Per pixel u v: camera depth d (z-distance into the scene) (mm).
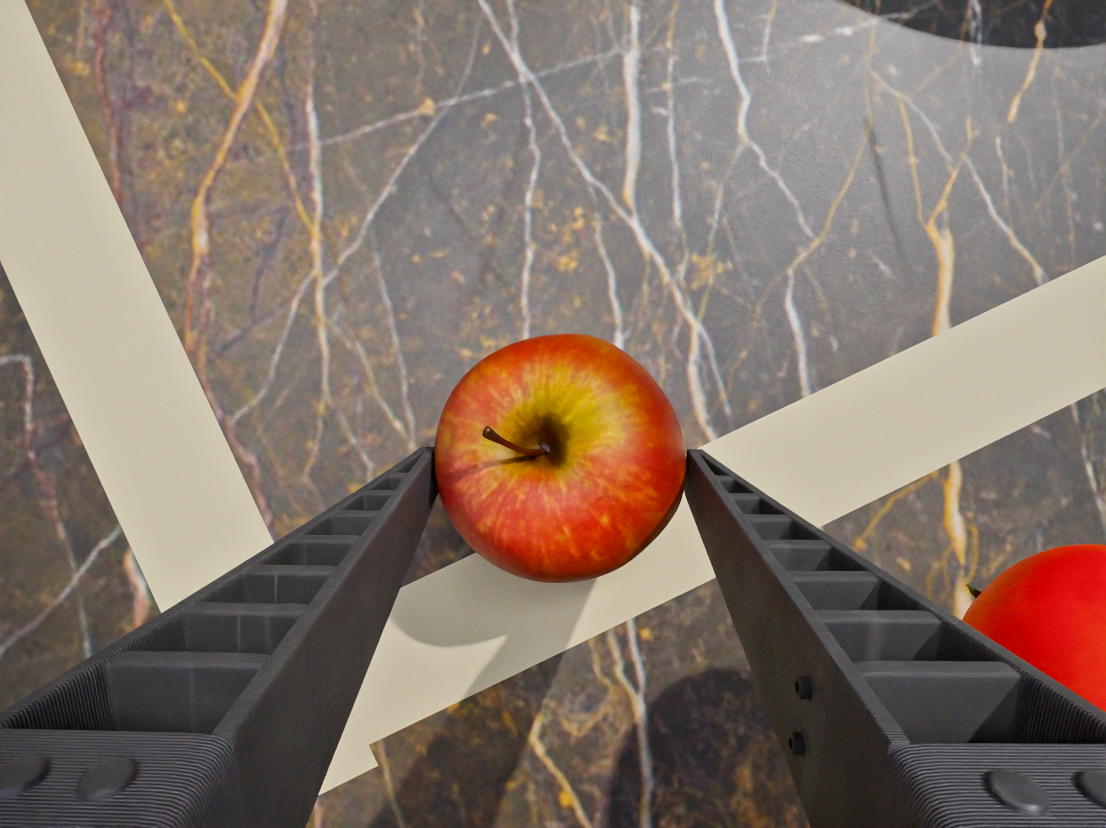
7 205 200
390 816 198
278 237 204
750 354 209
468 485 150
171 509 199
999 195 215
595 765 202
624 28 211
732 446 207
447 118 208
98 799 57
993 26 217
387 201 206
